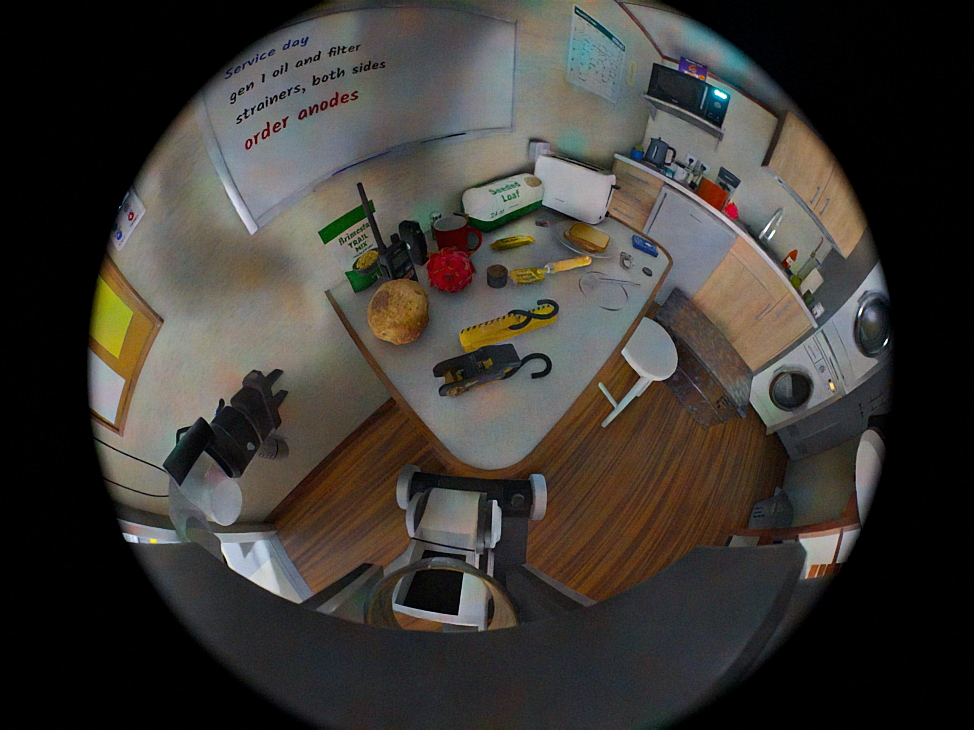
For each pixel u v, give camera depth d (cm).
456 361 34.6
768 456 85.9
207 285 19.8
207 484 9.4
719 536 69.2
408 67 16.3
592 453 101.5
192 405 24.4
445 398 36.9
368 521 84.8
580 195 54.4
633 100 52.9
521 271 48.9
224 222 16.5
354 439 102.1
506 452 33.2
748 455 90.4
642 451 100.5
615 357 39.7
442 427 34.8
